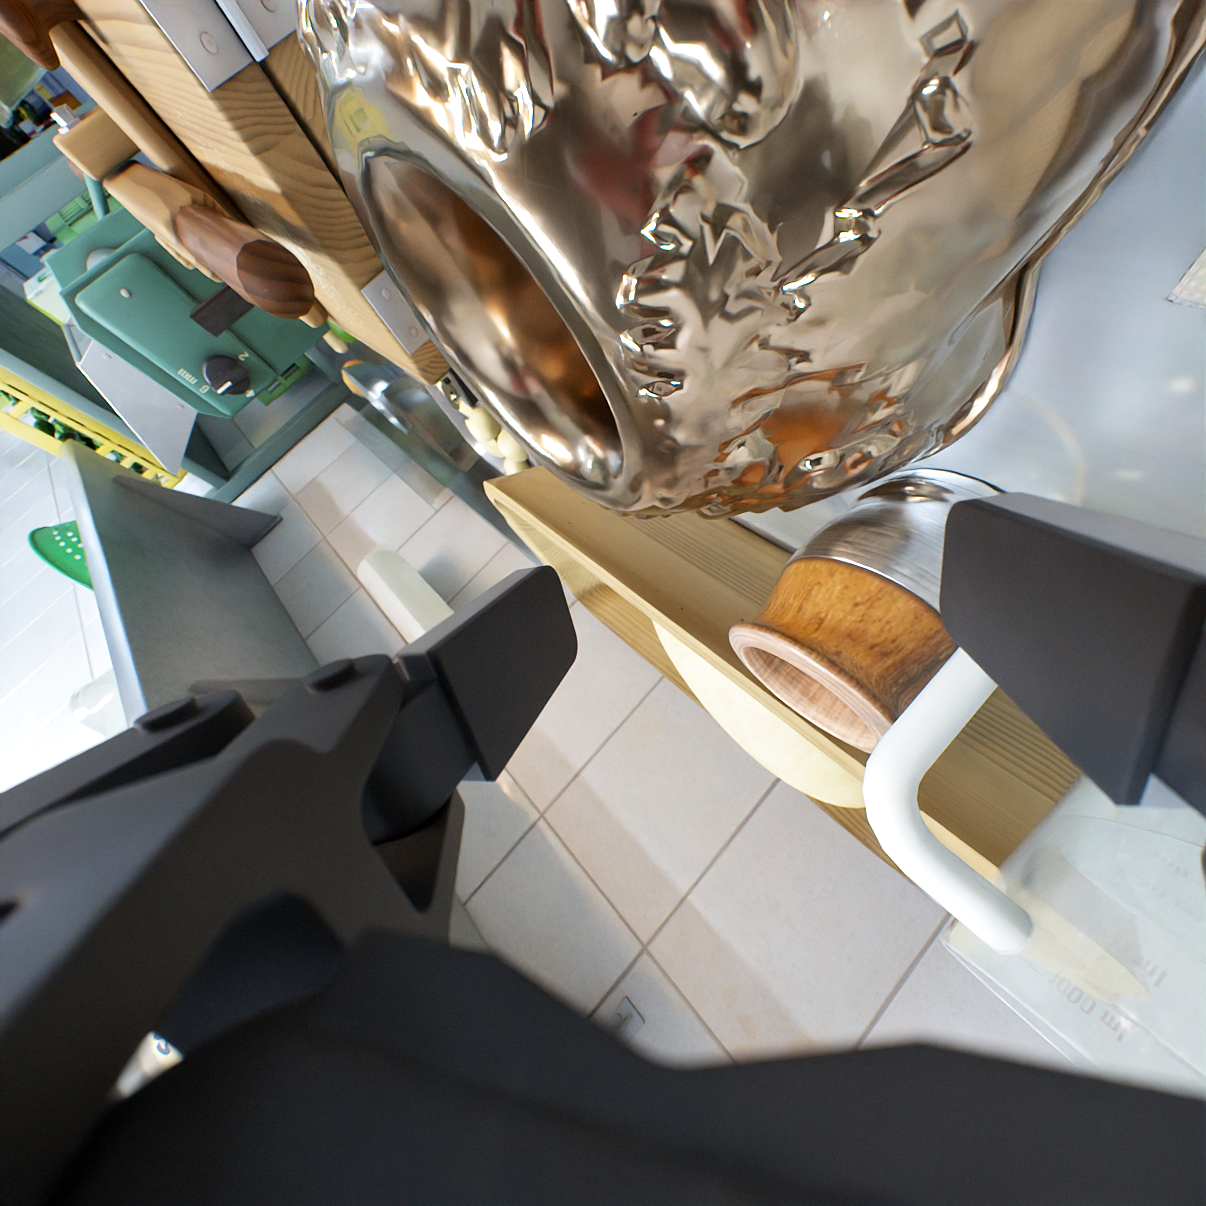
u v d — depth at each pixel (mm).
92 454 774
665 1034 445
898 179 70
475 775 59
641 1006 459
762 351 94
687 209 75
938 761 194
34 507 1346
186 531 802
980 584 55
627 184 75
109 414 832
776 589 178
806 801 493
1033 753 194
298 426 1059
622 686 605
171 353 520
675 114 69
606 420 181
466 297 162
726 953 457
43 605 1102
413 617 622
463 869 564
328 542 902
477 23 67
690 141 71
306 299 201
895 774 111
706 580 269
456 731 54
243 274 183
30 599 1131
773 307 86
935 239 76
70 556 695
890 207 72
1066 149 70
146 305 486
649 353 92
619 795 549
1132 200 86
